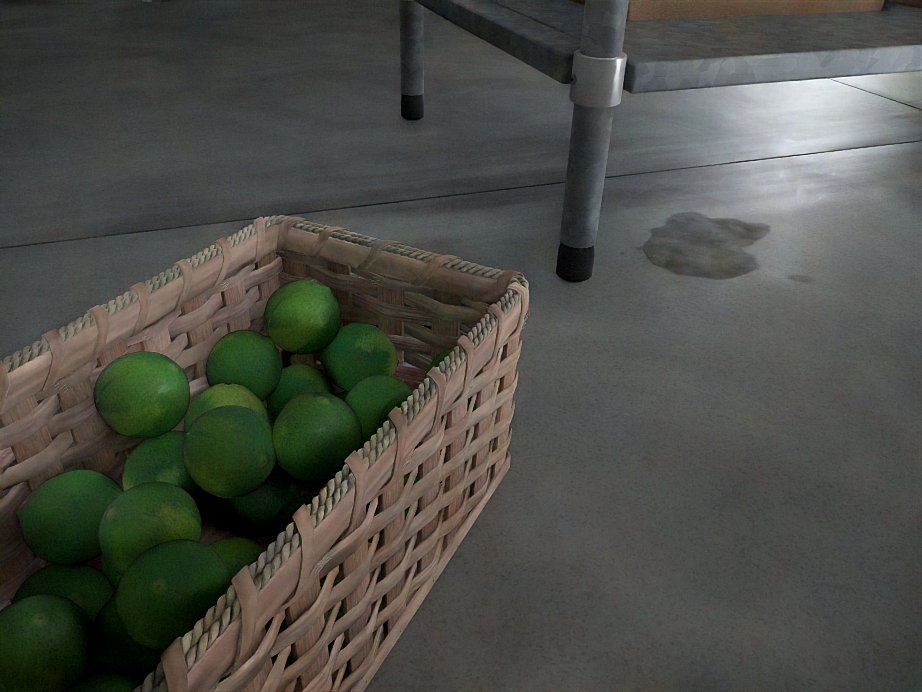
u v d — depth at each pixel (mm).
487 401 480
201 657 261
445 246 909
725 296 822
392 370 546
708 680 435
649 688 430
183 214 968
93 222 940
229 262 525
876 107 1489
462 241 922
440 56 1766
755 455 602
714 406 655
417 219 974
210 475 411
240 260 538
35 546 406
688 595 485
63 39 1813
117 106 1360
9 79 1495
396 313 554
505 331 463
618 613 472
